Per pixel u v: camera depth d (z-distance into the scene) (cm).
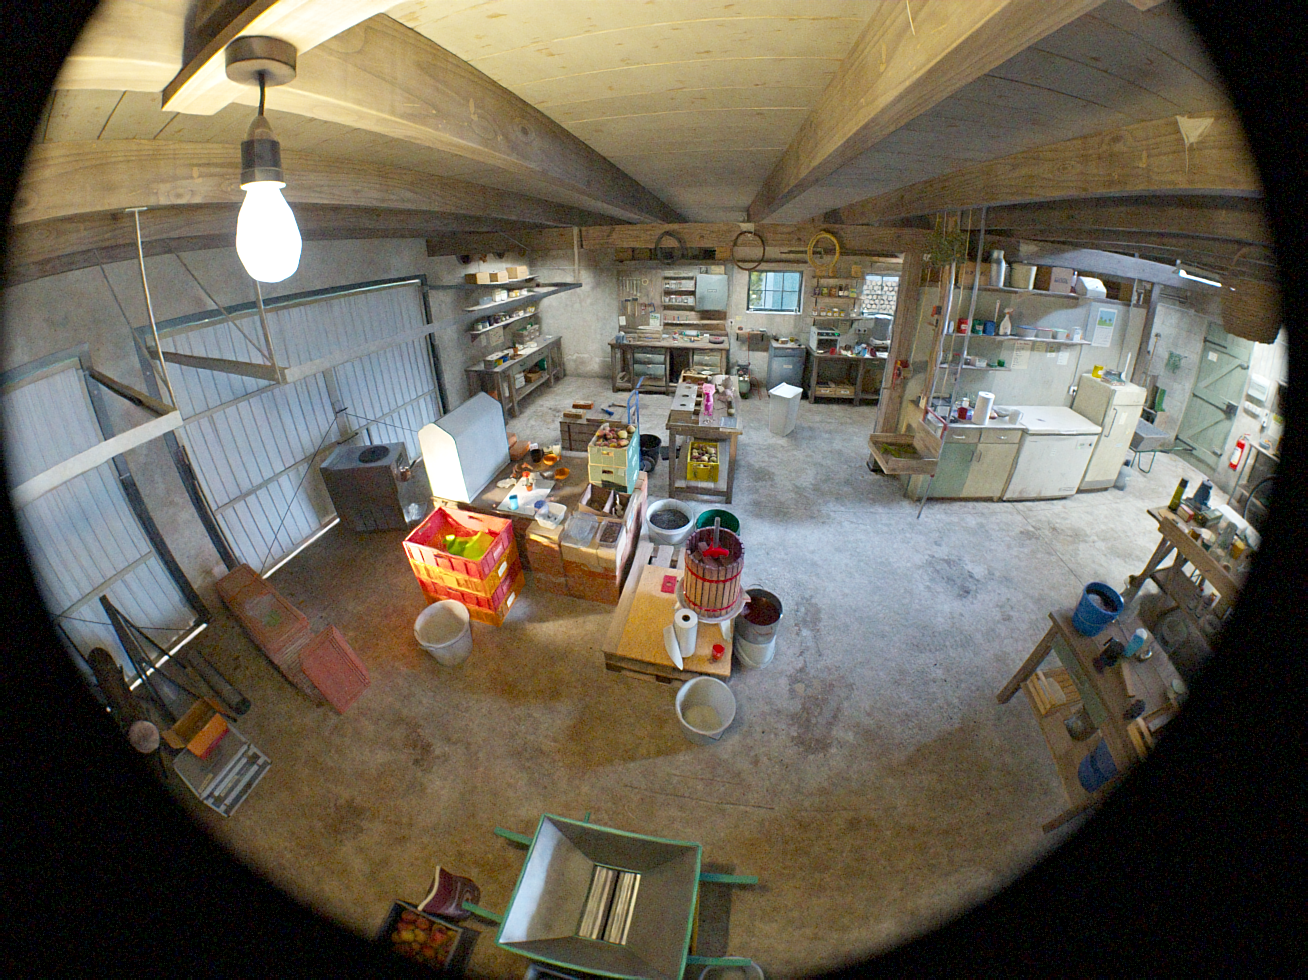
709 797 121.3
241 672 142.2
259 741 108.1
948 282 277.4
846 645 192.4
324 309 291.4
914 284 311.4
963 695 143.2
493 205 216.7
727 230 334.6
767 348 602.2
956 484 299.2
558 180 118.6
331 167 112.4
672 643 166.3
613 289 629.0
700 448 371.7
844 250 406.9
